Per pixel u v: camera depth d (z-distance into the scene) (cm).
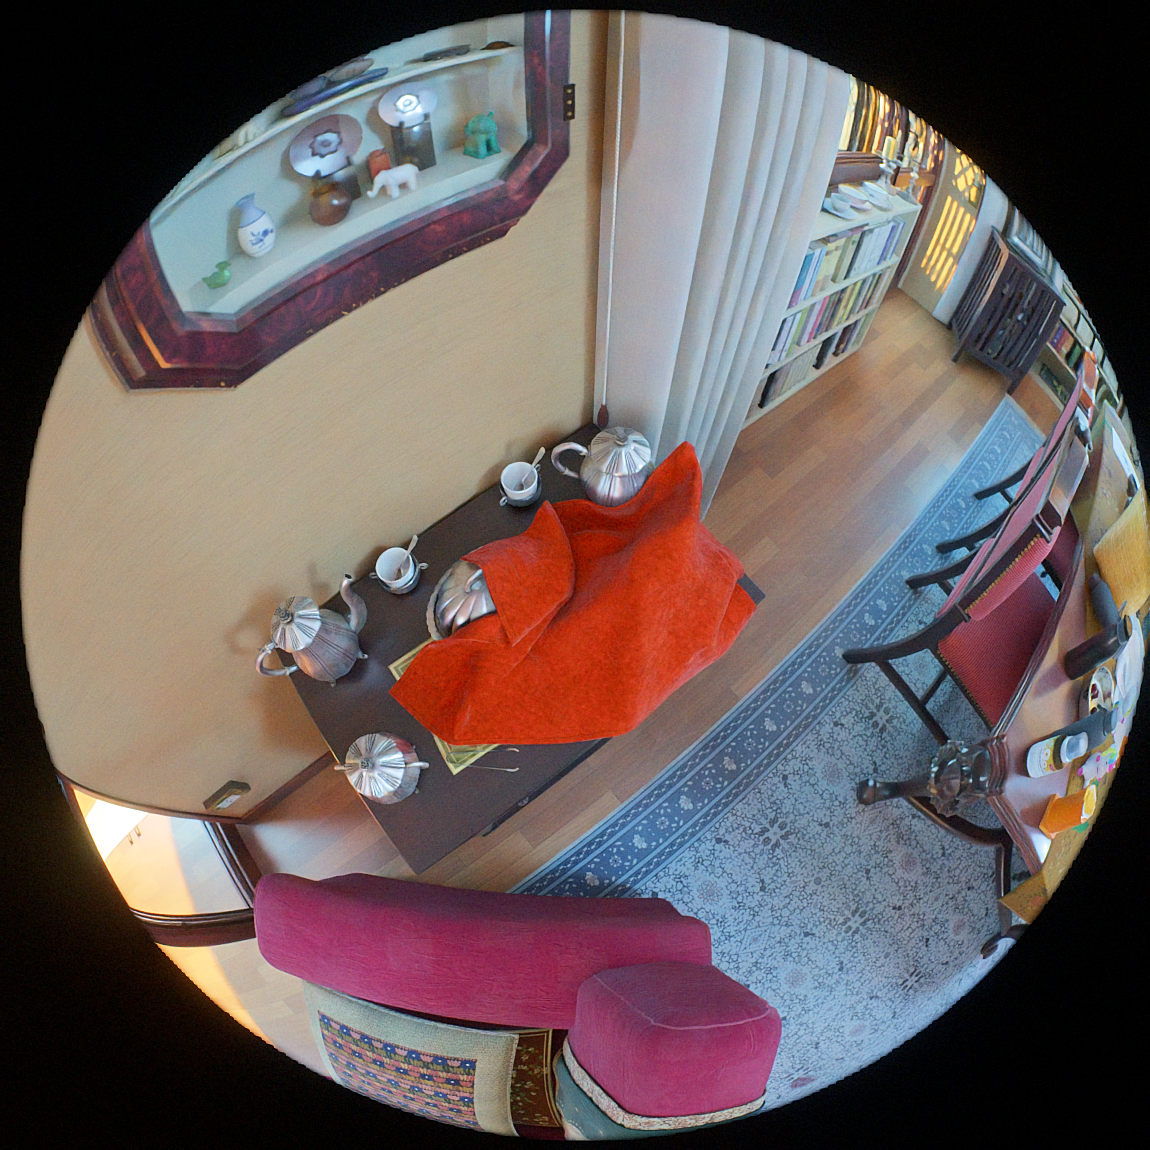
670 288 66.6
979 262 181.0
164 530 53.3
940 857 131.7
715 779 145.3
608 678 82.6
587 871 135.1
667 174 51.1
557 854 137.4
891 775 144.0
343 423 64.5
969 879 126.8
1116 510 94.7
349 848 135.4
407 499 86.1
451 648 83.8
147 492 47.6
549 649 84.6
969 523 179.9
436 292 58.5
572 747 80.5
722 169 54.1
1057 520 68.1
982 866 128.1
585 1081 58.5
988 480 188.9
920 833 135.8
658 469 88.2
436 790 77.4
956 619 107.1
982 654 108.7
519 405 87.3
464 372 72.9
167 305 26.3
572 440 102.4
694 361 87.5
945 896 125.6
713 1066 45.0
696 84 37.7
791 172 61.9
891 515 180.6
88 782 63.4
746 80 39.2
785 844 137.2
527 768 79.1
